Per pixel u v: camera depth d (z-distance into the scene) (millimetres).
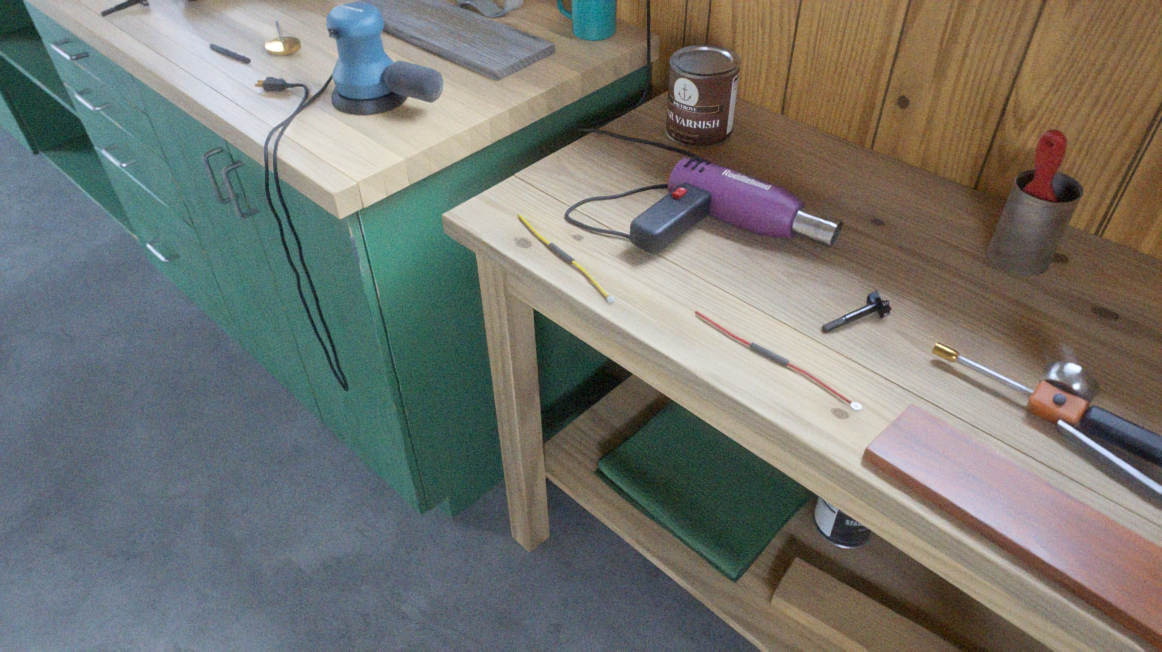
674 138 1359
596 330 1084
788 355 998
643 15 1532
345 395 1684
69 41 1792
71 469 1958
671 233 1124
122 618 1681
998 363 982
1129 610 737
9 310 2377
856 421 921
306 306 1455
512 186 1278
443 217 1226
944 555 893
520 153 1425
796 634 1394
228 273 1845
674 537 1534
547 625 1648
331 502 1873
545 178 1292
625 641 1621
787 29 1336
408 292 1387
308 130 1294
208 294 2077
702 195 1155
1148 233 1112
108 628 1667
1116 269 1103
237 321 2008
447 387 1586
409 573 1738
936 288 1083
